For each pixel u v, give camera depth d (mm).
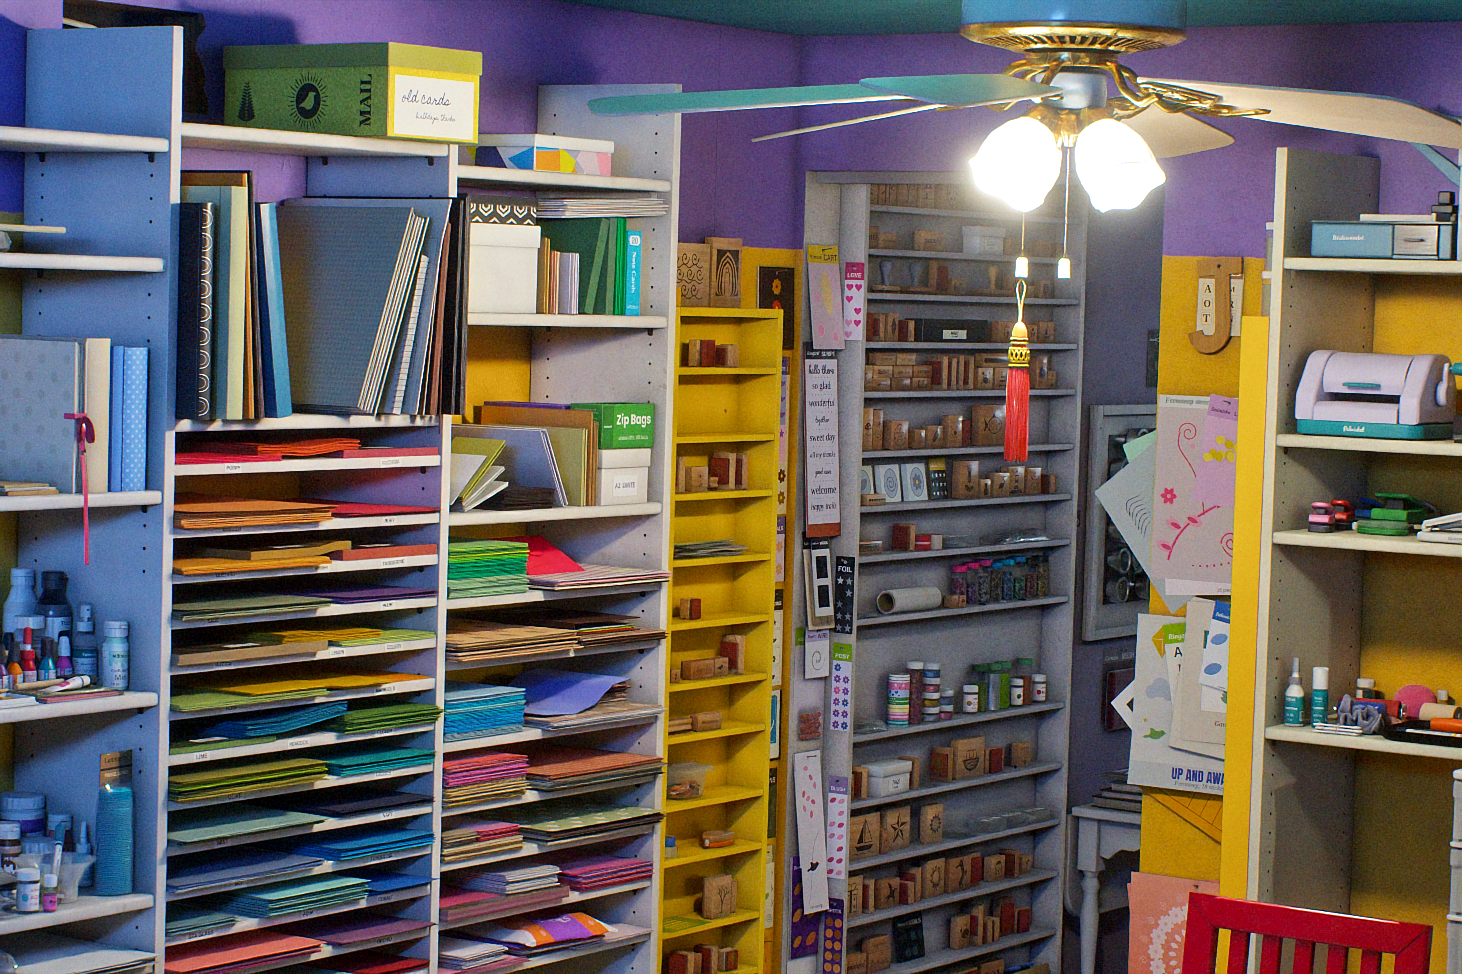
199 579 4731
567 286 5386
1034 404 7176
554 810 5600
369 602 5030
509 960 5347
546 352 5751
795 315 6418
